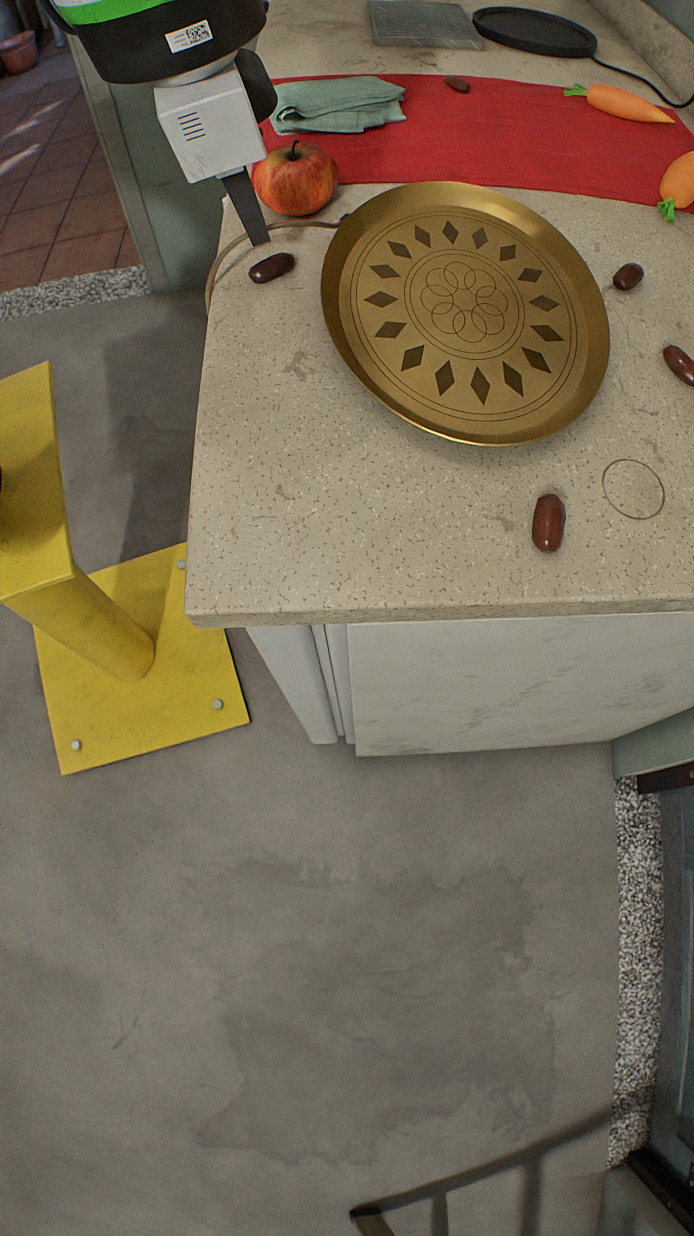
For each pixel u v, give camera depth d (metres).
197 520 0.433
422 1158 1.000
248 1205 0.960
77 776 1.262
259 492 0.438
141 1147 1.005
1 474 0.664
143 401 1.531
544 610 0.428
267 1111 1.043
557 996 1.109
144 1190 0.965
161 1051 1.085
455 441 0.447
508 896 1.178
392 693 0.674
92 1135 1.009
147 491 1.452
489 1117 1.028
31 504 0.653
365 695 0.679
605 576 0.415
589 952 1.134
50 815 1.237
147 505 1.442
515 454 0.444
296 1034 1.100
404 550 0.423
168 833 1.227
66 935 1.159
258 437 0.451
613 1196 0.879
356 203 0.531
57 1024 1.095
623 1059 1.052
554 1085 1.044
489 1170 0.982
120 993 1.123
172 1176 0.982
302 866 1.206
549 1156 0.985
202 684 1.303
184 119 0.278
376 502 0.434
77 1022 1.099
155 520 1.430
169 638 1.332
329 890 1.191
